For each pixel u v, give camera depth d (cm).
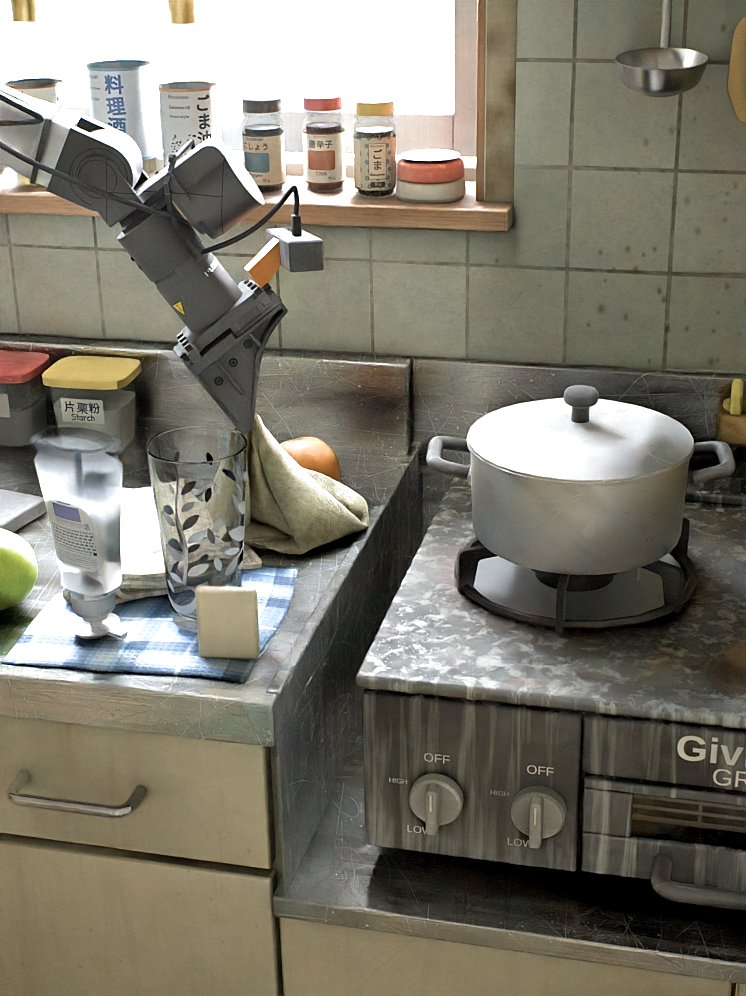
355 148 150.5
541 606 124.7
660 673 114.7
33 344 164.5
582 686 113.2
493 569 131.1
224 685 115.4
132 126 156.0
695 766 111.8
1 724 120.7
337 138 152.7
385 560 146.6
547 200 147.8
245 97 152.0
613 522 118.6
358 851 125.0
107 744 119.0
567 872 121.9
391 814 120.0
